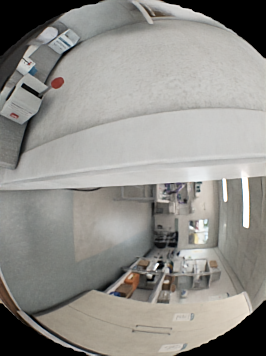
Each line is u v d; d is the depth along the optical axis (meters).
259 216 1.631
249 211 2.091
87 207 1.887
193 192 5.348
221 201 4.499
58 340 0.242
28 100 0.201
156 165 0.163
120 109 0.195
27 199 1.045
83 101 0.230
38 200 1.166
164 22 0.223
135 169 0.171
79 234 1.668
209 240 4.767
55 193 1.385
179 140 0.146
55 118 0.254
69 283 1.304
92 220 1.962
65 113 0.244
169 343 0.415
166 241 4.839
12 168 0.250
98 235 2.055
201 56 0.162
